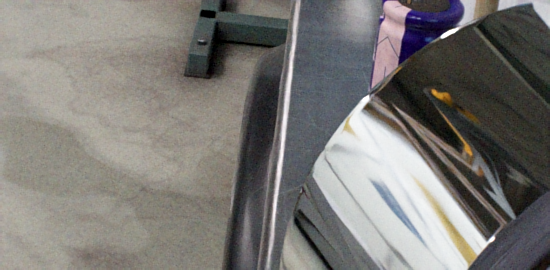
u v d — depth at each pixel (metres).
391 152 0.258
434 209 0.244
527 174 0.236
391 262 0.247
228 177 2.148
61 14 2.582
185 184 2.118
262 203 0.903
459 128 0.251
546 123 0.243
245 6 2.696
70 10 2.600
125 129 2.242
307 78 0.470
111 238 1.974
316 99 0.458
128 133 2.232
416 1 0.426
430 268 0.239
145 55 2.474
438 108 0.257
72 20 2.565
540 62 0.257
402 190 0.252
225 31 2.534
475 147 0.246
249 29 2.531
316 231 0.269
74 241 1.958
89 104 2.300
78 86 2.350
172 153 2.193
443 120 0.255
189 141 2.230
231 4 2.697
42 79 2.358
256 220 0.898
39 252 1.927
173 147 2.209
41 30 2.516
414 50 0.421
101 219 2.013
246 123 0.962
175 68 2.442
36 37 2.490
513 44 0.263
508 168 0.239
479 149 0.245
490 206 0.236
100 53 2.462
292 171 0.417
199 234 2.006
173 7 2.658
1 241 1.940
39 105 2.280
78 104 2.296
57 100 2.301
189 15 2.635
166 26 2.584
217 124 2.287
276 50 1.047
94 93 2.334
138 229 2.001
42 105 2.281
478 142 0.247
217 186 2.122
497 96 0.253
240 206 0.911
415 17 0.417
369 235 0.254
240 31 2.533
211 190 2.111
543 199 0.232
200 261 1.948
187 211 2.054
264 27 2.528
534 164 0.237
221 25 2.529
